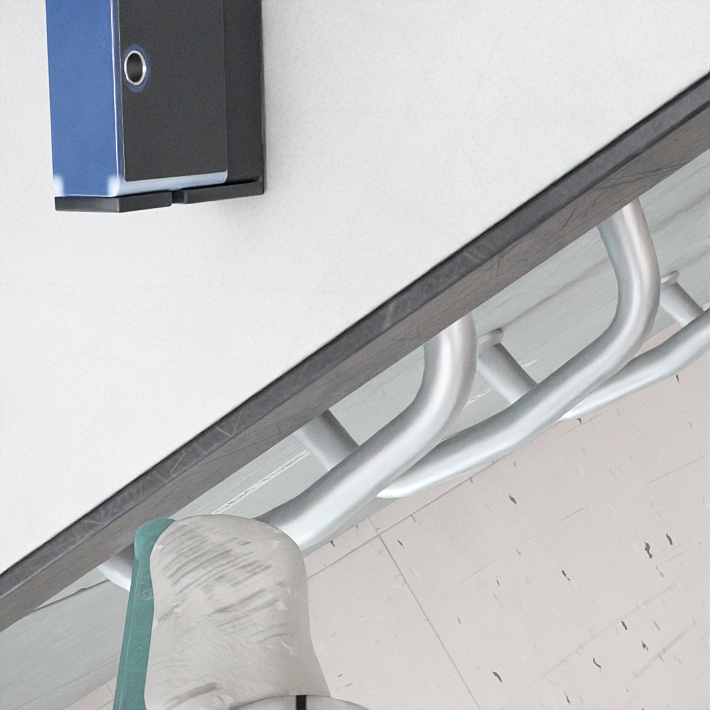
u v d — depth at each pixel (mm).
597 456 1264
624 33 267
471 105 281
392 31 285
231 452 329
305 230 299
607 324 866
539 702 1315
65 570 356
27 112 324
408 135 287
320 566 1391
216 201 306
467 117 281
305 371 303
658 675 1265
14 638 730
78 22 265
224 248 307
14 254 330
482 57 278
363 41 288
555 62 273
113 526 335
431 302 292
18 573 341
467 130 282
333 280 297
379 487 400
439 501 1331
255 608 132
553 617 1299
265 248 303
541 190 278
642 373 616
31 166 325
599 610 1280
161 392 318
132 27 266
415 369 626
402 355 332
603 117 270
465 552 1327
